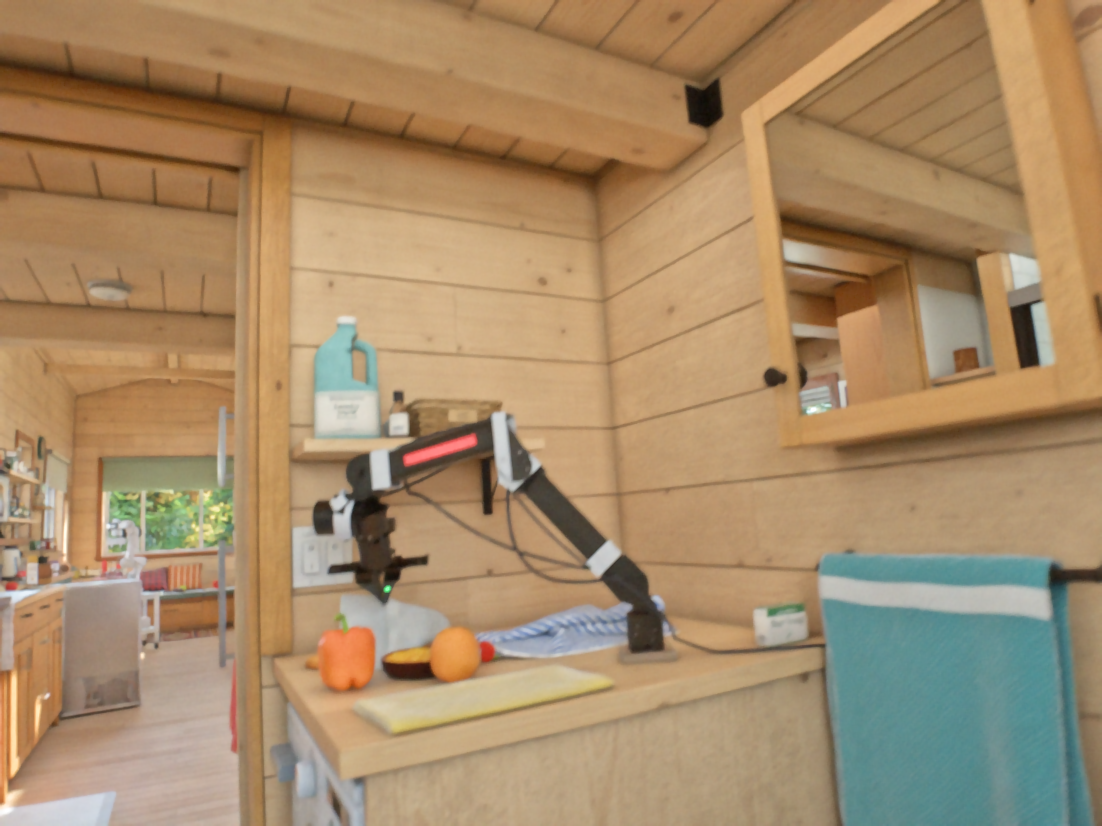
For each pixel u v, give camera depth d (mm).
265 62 1082
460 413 1384
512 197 1699
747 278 1322
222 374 7487
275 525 1307
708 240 1424
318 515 1114
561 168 1778
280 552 1304
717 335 1396
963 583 847
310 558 1330
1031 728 754
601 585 1645
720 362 1387
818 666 1058
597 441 1705
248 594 1288
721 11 1230
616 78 1327
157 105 1318
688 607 1461
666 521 1533
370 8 1095
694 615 1443
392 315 1502
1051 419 840
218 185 1733
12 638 2943
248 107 1420
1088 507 800
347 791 802
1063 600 777
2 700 2900
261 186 1400
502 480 1100
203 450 9153
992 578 814
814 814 1024
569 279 1742
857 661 977
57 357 6798
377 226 1518
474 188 1651
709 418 1413
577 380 1705
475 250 1626
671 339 1530
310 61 1090
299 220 1436
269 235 1387
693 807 923
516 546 1036
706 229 1429
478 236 1636
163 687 5119
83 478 8426
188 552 8836
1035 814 740
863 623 971
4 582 3945
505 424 1109
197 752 3522
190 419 9135
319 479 1374
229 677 5402
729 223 1368
